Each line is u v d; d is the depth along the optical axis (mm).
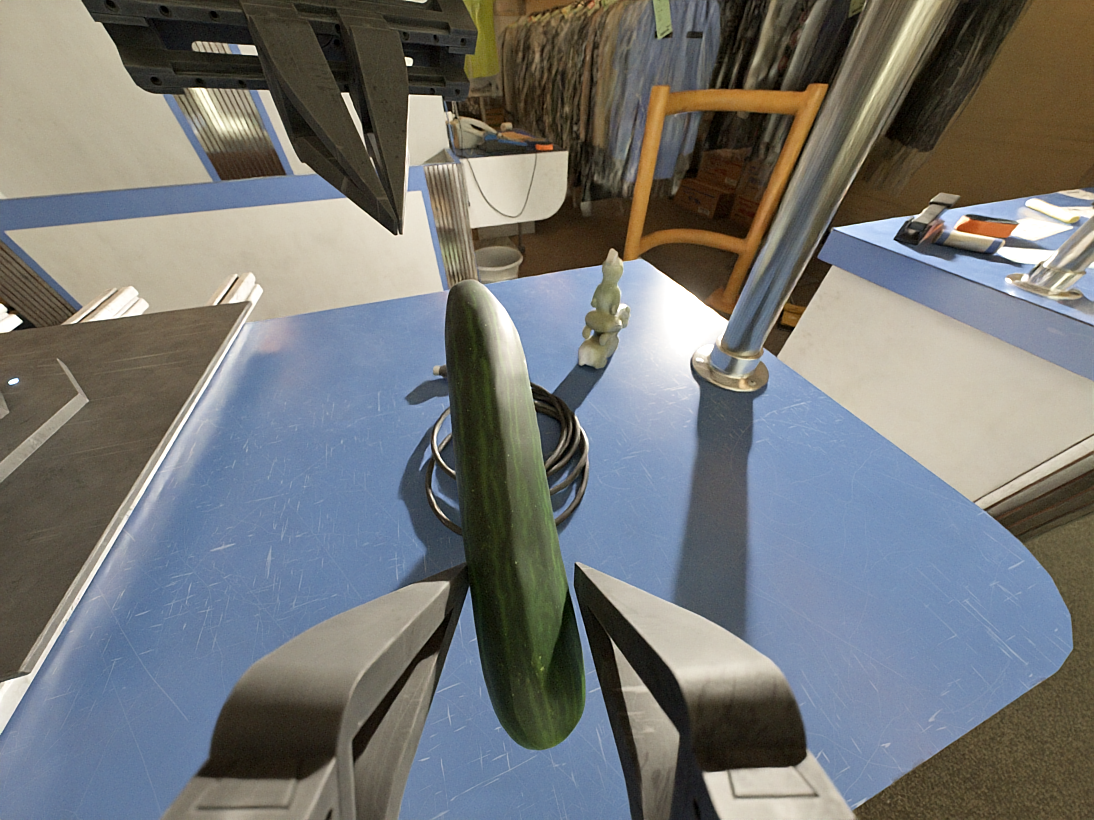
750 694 58
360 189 151
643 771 76
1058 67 1773
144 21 128
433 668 95
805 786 51
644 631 75
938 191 2281
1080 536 1171
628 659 80
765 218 1875
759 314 313
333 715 54
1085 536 1171
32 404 282
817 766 53
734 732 55
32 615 182
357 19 150
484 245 2829
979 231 643
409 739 80
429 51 195
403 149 151
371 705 62
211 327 379
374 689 63
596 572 118
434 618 93
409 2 173
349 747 56
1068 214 689
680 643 69
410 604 87
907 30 187
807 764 53
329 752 52
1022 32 1847
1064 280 476
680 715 58
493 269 2091
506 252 2328
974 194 2139
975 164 2107
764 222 1889
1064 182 1836
